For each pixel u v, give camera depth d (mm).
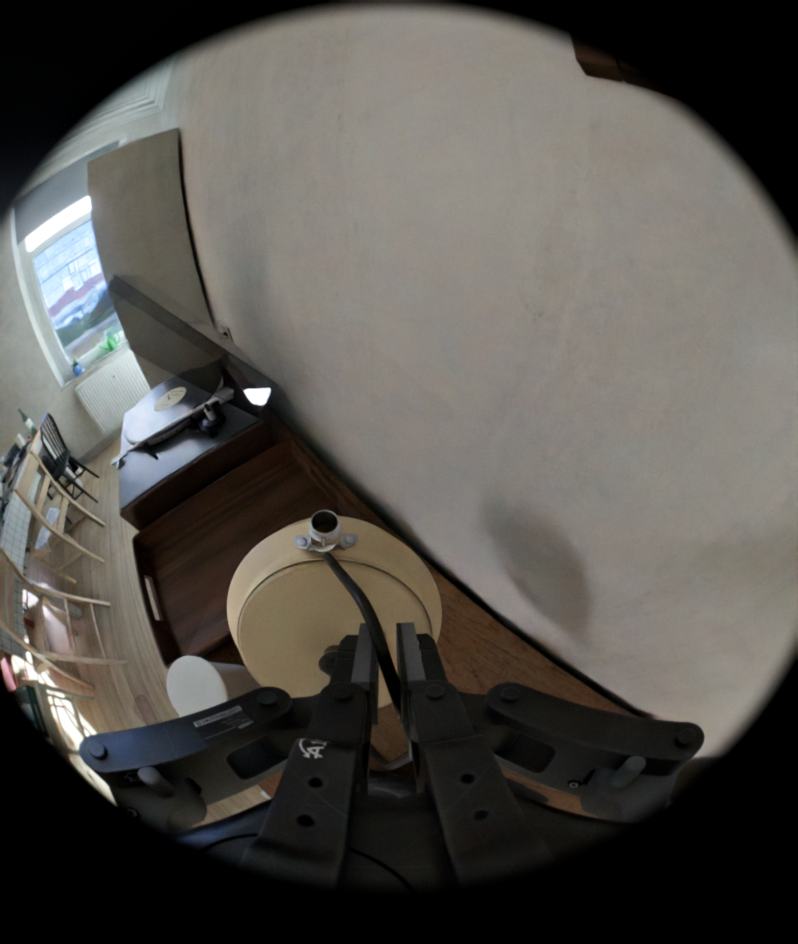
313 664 112
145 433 417
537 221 83
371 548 152
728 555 62
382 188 123
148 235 474
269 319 393
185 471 383
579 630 204
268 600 116
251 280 370
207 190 321
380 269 172
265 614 113
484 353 152
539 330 118
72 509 1208
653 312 68
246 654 106
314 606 120
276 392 594
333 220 170
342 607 122
